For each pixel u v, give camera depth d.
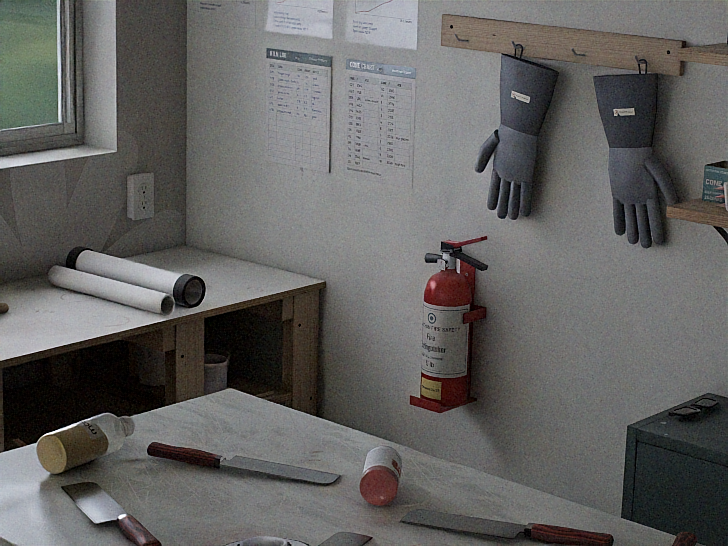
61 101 4.390
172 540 2.304
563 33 3.685
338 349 4.306
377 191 4.134
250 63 4.347
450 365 3.933
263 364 4.494
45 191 4.234
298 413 2.821
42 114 4.408
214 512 2.402
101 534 2.317
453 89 3.930
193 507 2.418
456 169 3.963
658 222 3.583
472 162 3.928
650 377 3.702
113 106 4.360
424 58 3.972
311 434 2.724
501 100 3.785
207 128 4.490
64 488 2.470
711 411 3.488
